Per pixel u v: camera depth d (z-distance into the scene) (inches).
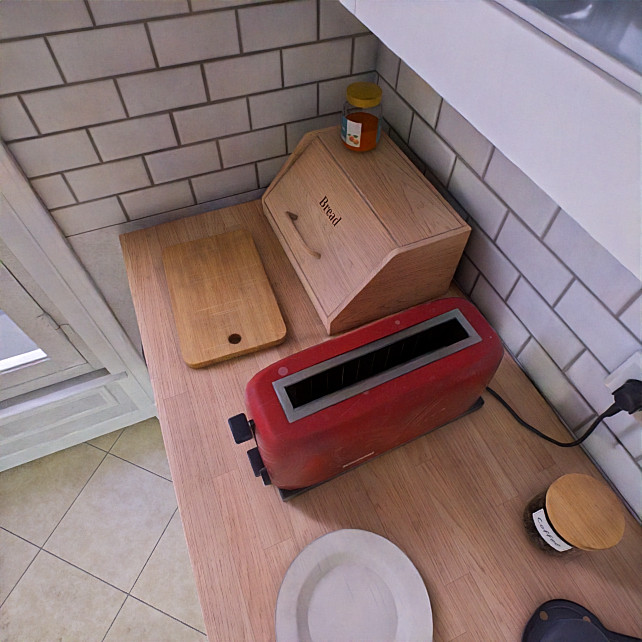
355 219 31.10
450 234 28.92
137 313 33.14
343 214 31.91
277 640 21.28
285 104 36.09
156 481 60.25
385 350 23.89
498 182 27.48
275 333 31.53
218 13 29.27
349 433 21.27
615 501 21.90
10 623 50.83
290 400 23.48
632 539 24.89
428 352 26.20
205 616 22.41
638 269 7.18
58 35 26.83
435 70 10.35
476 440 28.02
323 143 34.77
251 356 31.21
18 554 54.86
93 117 31.08
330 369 22.71
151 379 30.01
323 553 23.57
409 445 27.74
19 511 57.72
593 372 25.15
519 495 26.14
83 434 61.71
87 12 26.53
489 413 29.10
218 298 33.23
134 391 58.66
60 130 30.92
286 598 22.32
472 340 23.66
